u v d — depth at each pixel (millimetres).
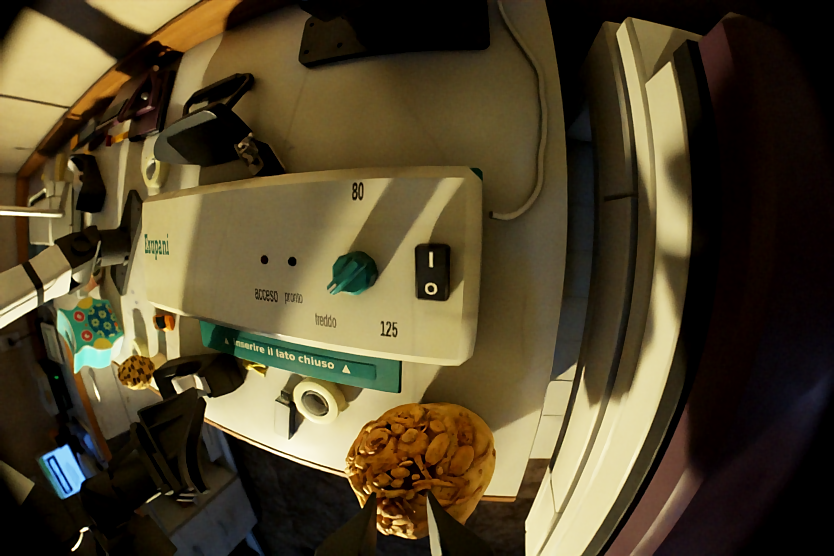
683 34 126
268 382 352
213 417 400
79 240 299
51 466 670
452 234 190
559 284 257
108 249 359
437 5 246
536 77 239
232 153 313
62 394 738
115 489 169
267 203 221
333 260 211
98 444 728
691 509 74
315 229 212
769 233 62
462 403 292
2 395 565
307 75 295
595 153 258
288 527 1703
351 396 322
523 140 251
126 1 196
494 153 259
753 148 63
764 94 53
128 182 407
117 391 881
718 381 80
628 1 229
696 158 103
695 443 82
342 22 268
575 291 433
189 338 388
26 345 740
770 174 59
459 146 266
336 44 273
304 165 306
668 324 132
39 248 601
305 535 1668
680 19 218
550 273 258
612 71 183
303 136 303
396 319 205
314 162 303
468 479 192
